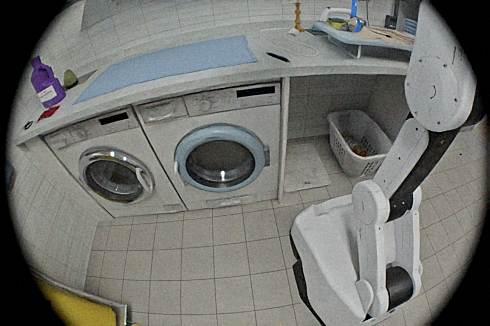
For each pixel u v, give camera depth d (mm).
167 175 1079
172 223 1295
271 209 1312
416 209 548
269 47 794
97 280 1013
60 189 986
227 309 920
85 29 856
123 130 814
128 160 900
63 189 1014
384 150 1316
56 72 944
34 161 782
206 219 1301
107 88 697
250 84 749
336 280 653
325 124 1672
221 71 646
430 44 239
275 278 1016
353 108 1570
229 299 956
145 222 1310
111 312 746
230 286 1005
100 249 1168
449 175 1297
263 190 1257
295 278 949
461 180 1238
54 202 913
